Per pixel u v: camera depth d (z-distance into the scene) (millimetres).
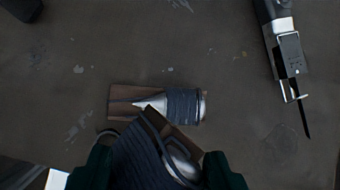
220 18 358
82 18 309
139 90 272
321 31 402
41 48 290
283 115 354
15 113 269
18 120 268
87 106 291
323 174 353
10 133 264
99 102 296
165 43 331
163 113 251
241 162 325
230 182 116
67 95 288
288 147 347
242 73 350
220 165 130
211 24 353
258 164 331
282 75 335
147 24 329
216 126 326
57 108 282
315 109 371
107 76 304
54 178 857
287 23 340
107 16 318
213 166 130
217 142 323
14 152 261
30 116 273
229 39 355
